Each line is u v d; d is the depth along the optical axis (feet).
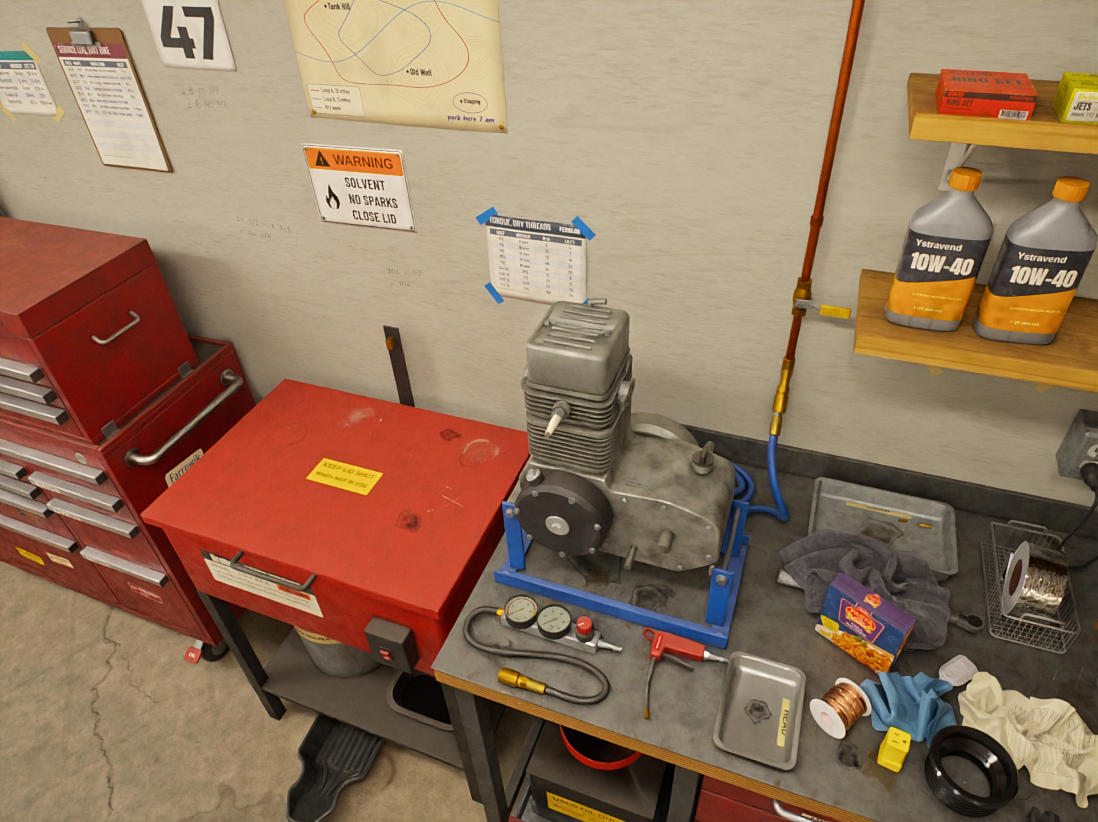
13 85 5.627
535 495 3.798
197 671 7.361
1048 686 3.731
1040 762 3.417
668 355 4.881
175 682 7.273
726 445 5.119
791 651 3.983
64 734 6.883
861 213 3.850
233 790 6.398
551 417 3.518
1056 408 4.092
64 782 6.515
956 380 4.219
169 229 5.980
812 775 3.457
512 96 4.180
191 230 5.887
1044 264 3.120
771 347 4.549
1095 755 3.398
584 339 3.444
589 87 3.984
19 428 5.659
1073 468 4.054
